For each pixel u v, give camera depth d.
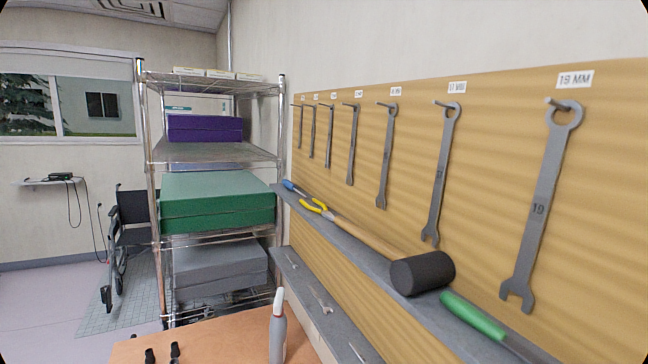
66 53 2.544
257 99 1.544
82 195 2.848
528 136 0.328
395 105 0.523
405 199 0.522
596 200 0.276
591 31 0.284
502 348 0.324
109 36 2.644
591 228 0.281
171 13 2.431
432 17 0.463
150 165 0.949
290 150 1.114
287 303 1.244
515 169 0.344
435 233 0.449
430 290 0.429
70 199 2.810
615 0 0.263
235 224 1.175
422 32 0.484
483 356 0.311
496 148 0.363
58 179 2.629
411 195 0.507
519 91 0.334
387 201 0.569
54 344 1.929
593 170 0.277
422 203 0.485
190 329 1.060
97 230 2.980
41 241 2.782
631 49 0.257
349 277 0.722
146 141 0.928
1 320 2.068
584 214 0.285
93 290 2.533
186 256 1.260
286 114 1.133
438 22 0.453
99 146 2.815
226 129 1.636
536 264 0.328
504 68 0.365
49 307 2.280
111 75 2.748
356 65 0.671
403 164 0.521
